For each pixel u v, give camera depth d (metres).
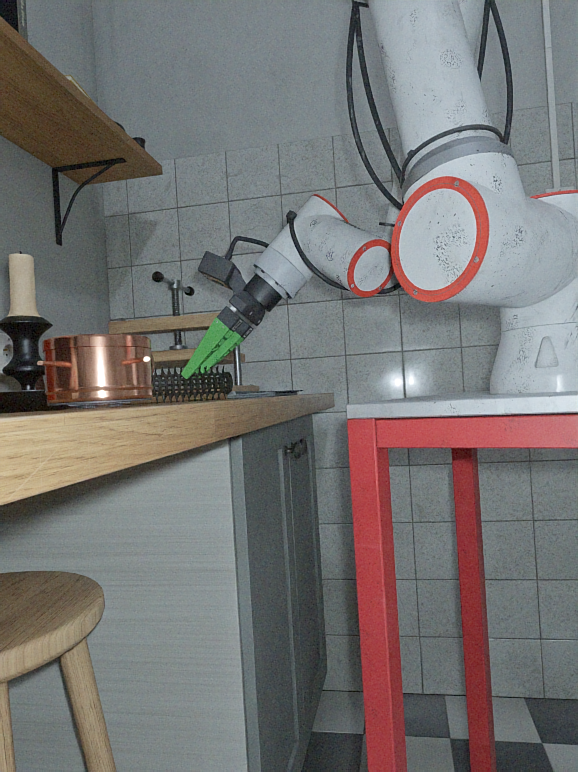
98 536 0.844
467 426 0.522
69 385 0.527
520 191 0.532
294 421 1.206
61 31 1.488
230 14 1.579
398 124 0.595
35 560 0.864
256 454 0.882
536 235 0.530
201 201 1.598
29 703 0.867
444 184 0.520
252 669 0.804
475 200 0.494
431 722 1.367
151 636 0.830
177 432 0.433
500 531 1.456
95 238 1.596
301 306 1.547
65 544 0.854
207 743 0.815
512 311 0.629
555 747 1.248
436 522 1.487
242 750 0.805
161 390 0.806
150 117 1.624
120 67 1.640
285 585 1.062
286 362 1.556
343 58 1.522
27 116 1.153
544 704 1.415
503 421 0.504
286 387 1.556
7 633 0.563
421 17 0.565
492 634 1.461
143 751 0.833
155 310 1.625
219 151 1.587
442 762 1.220
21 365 0.689
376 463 0.572
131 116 1.635
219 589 0.810
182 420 0.444
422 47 0.561
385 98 1.503
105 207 1.651
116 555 0.839
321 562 1.541
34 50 0.970
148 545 0.830
